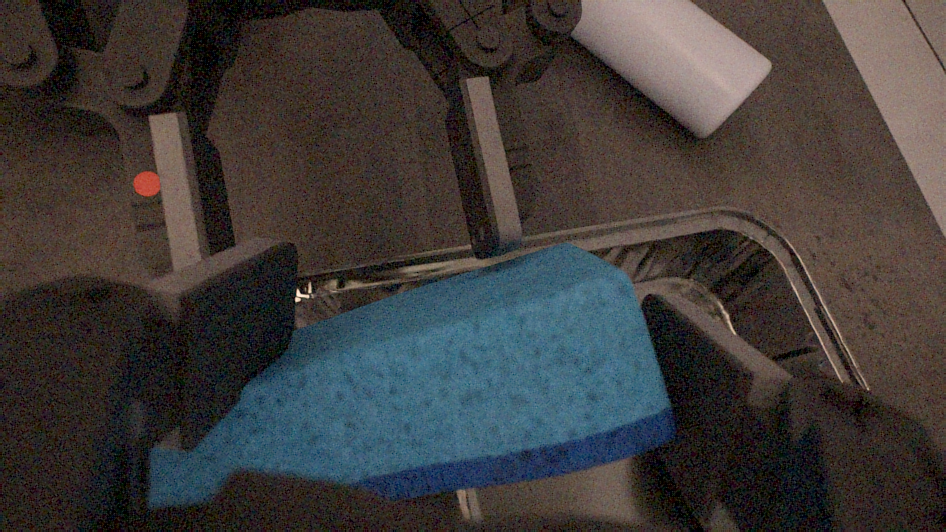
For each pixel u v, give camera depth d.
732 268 0.258
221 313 0.069
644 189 0.292
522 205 0.111
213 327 0.067
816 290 0.236
